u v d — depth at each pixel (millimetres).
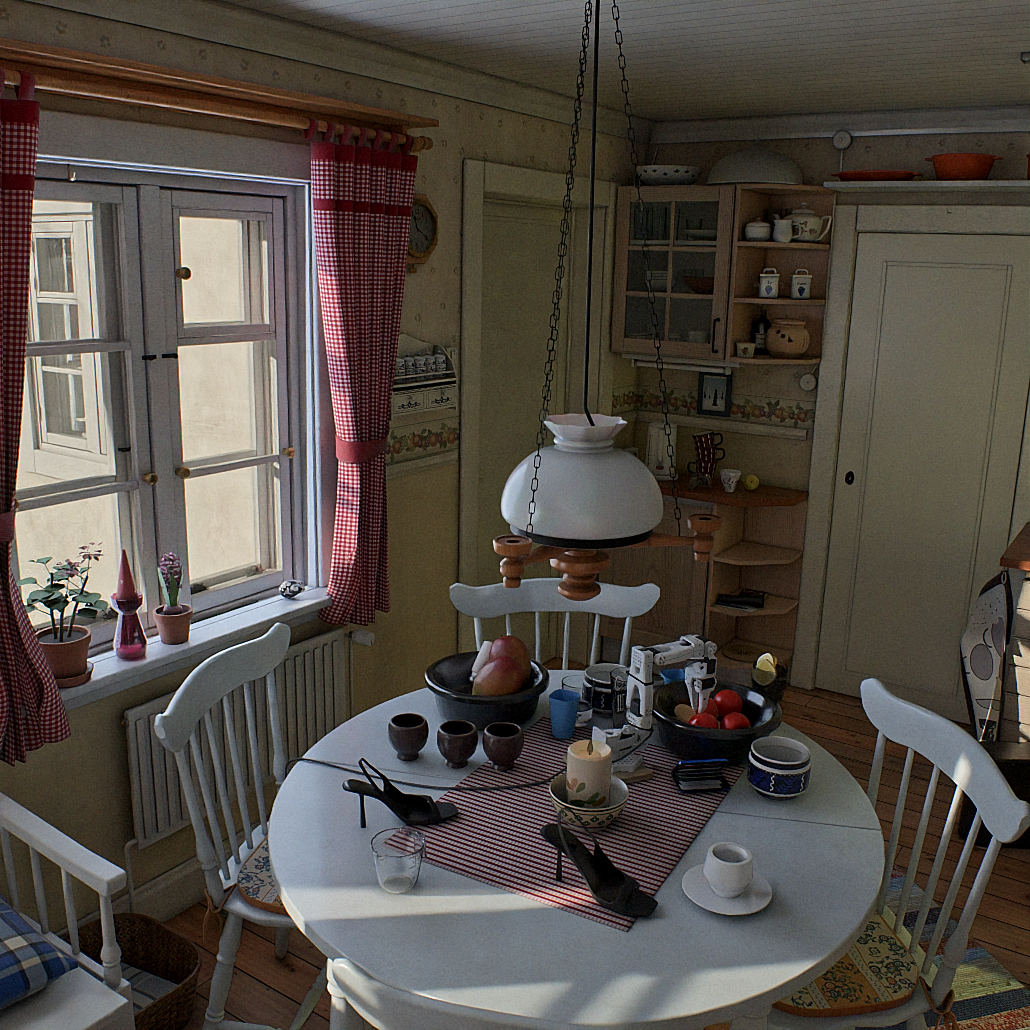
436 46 2965
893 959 2027
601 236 4304
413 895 1750
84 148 2278
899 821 2171
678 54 2988
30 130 2042
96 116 2292
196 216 2661
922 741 2113
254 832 2485
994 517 3982
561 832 1753
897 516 4195
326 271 2847
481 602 2921
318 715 3166
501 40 2865
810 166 4127
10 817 2016
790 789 2059
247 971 2639
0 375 2077
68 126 2237
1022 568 3356
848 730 4140
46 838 1961
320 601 3048
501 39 2852
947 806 3550
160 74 2278
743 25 2600
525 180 3730
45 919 2075
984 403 3926
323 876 1797
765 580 4540
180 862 2867
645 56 3033
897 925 2137
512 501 1804
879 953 2047
